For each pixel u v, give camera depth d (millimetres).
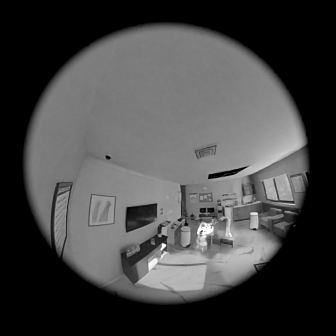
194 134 475
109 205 817
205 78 143
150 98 250
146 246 877
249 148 520
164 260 819
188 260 765
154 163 1031
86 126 297
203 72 123
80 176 562
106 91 169
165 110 315
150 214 1445
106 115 292
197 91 205
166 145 620
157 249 879
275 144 303
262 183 1537
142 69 124
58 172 136
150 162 997
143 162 1001
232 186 3064
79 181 536
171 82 181
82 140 347
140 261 495
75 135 212
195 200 4069
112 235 631
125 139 525
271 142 312
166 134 492
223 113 277
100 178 823
